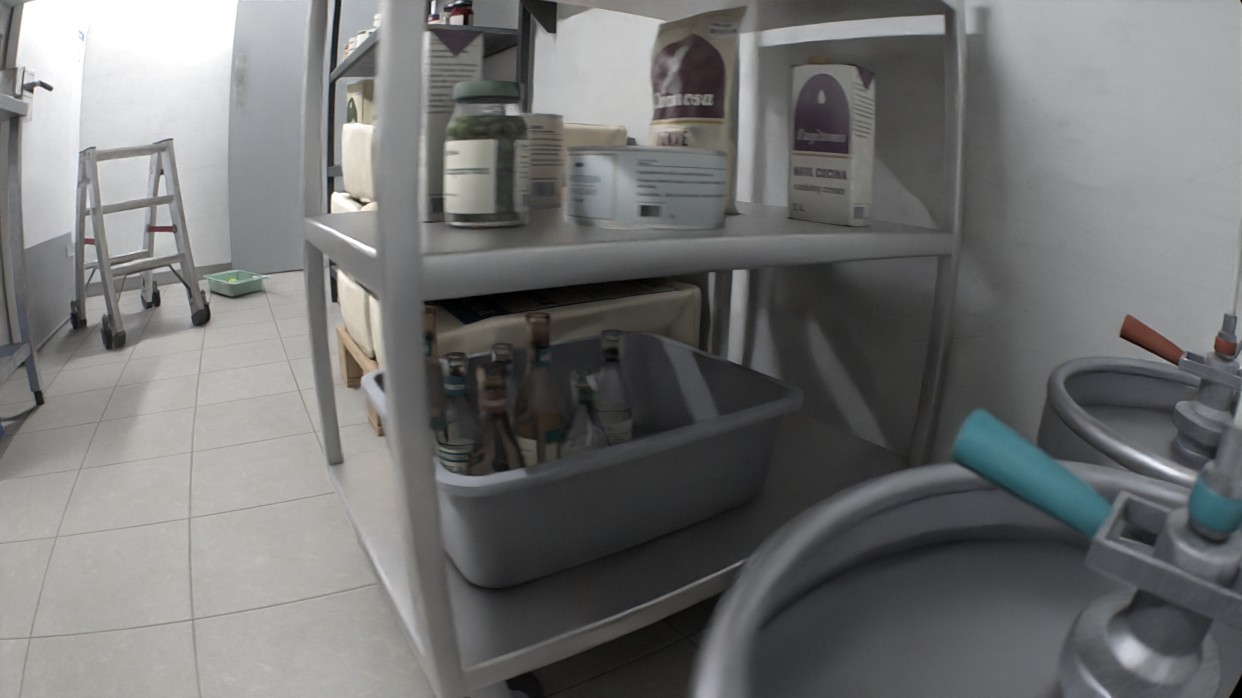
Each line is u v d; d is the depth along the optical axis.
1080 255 0.660
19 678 0.418
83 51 2.300
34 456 0.975
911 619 0.274
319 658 0.647
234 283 2.588
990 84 0.727
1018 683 0.200
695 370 0.906
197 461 1.100
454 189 0.526
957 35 0.686
